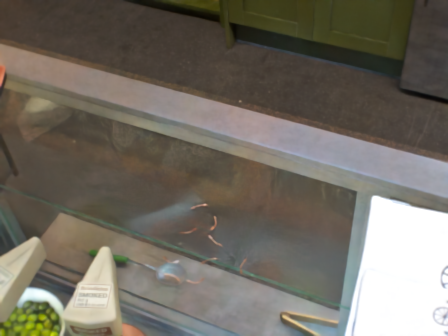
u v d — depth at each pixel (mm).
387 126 2556
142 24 3103
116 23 3120
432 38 2405
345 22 2576
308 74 2791
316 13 2594
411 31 2423
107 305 861
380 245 618
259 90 2740
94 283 885
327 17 2586
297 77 2782
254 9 2723
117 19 3142
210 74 2828
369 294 576
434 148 2464
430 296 575
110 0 3254
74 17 3173
